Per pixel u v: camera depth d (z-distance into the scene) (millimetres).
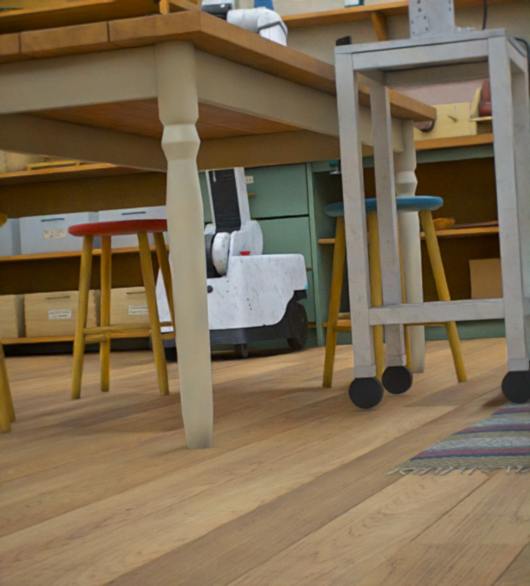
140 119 3653
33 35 2537
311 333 6036
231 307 5331
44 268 7089
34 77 2621
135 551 1581
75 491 2085
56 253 6610
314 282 5984
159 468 2288
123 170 6729
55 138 3554
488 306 2960
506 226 2944
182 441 2669
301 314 5782
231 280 5363
